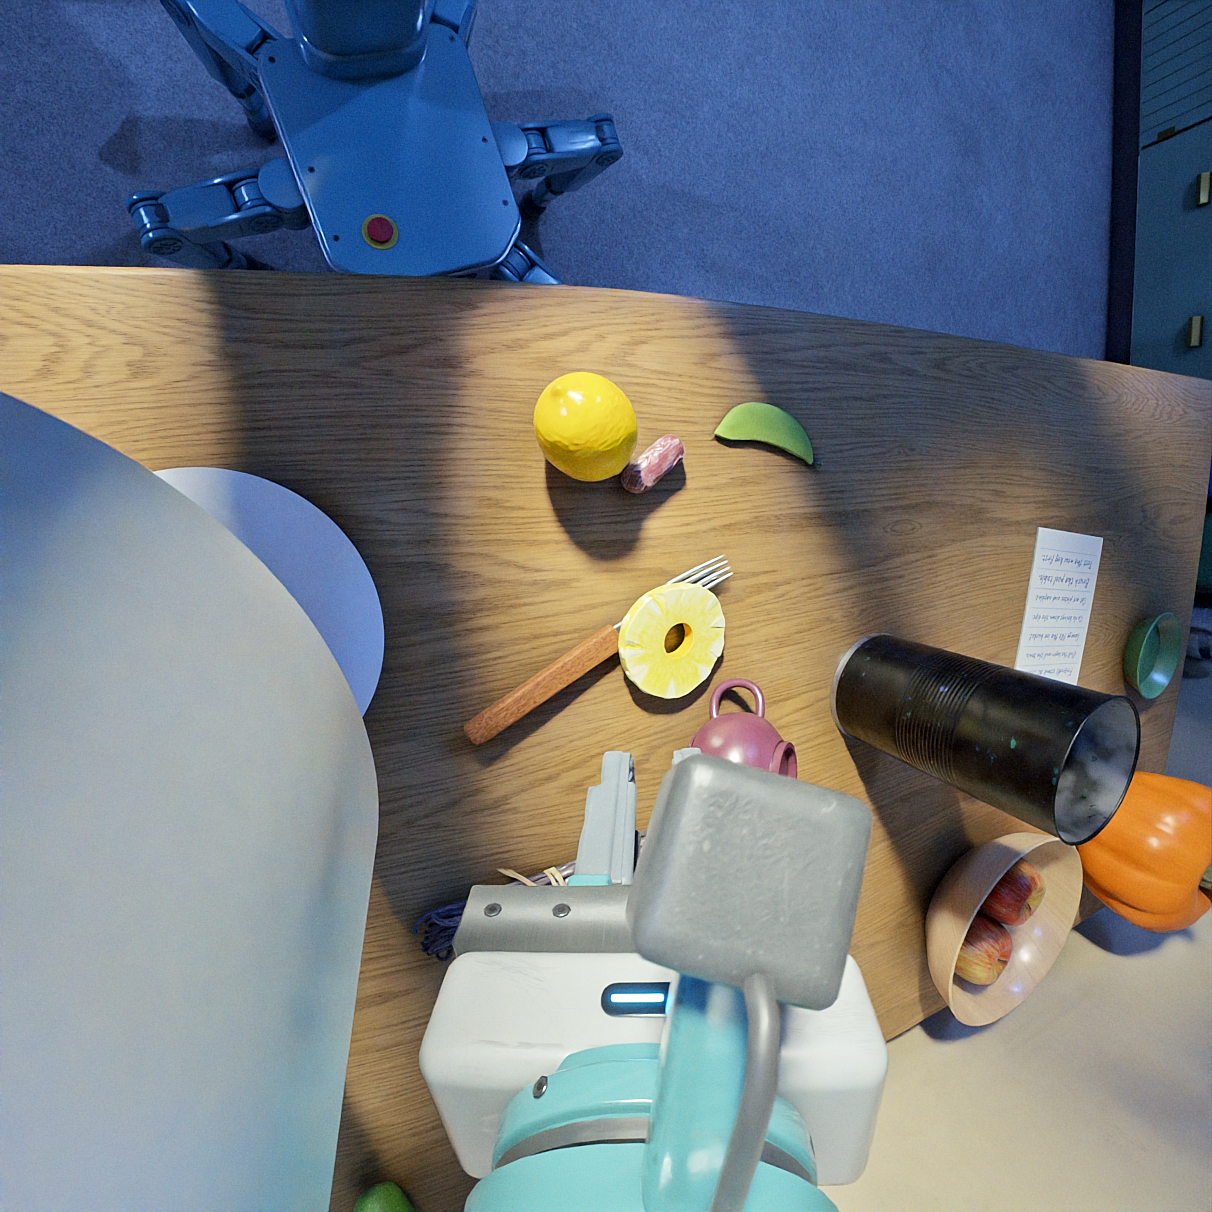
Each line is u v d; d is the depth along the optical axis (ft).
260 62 2.073
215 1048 0.165
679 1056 0.227
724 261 3.922
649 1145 0.237
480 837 1.290
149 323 0.904
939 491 1.676
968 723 1.221
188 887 0.183
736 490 1.402
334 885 0.285
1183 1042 2.036
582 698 1.333
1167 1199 1.547
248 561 0.320
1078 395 1.889
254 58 2.108
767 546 1.462
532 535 1.230
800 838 0.201
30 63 2.349
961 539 1.746
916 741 1.350
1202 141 4.590
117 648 0.207
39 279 0.832
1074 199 5.276
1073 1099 1.884
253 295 0.958
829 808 0.205
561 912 0.451
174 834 0.188
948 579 1.749
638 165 3.579
